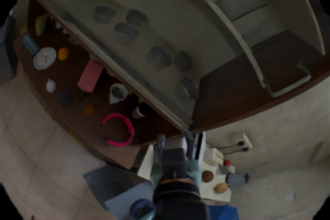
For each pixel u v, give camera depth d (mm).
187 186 88
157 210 60
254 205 1223
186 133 216
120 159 496
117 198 485
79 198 713
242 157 993
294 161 1125
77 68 487
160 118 586
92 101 503
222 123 284
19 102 532
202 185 759
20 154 395
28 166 432
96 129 475
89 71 435
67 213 505
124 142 491
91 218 659
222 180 940
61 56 393
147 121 671
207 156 839
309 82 113
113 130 528
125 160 510
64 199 585
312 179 503
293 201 598
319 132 387
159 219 53
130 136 521
